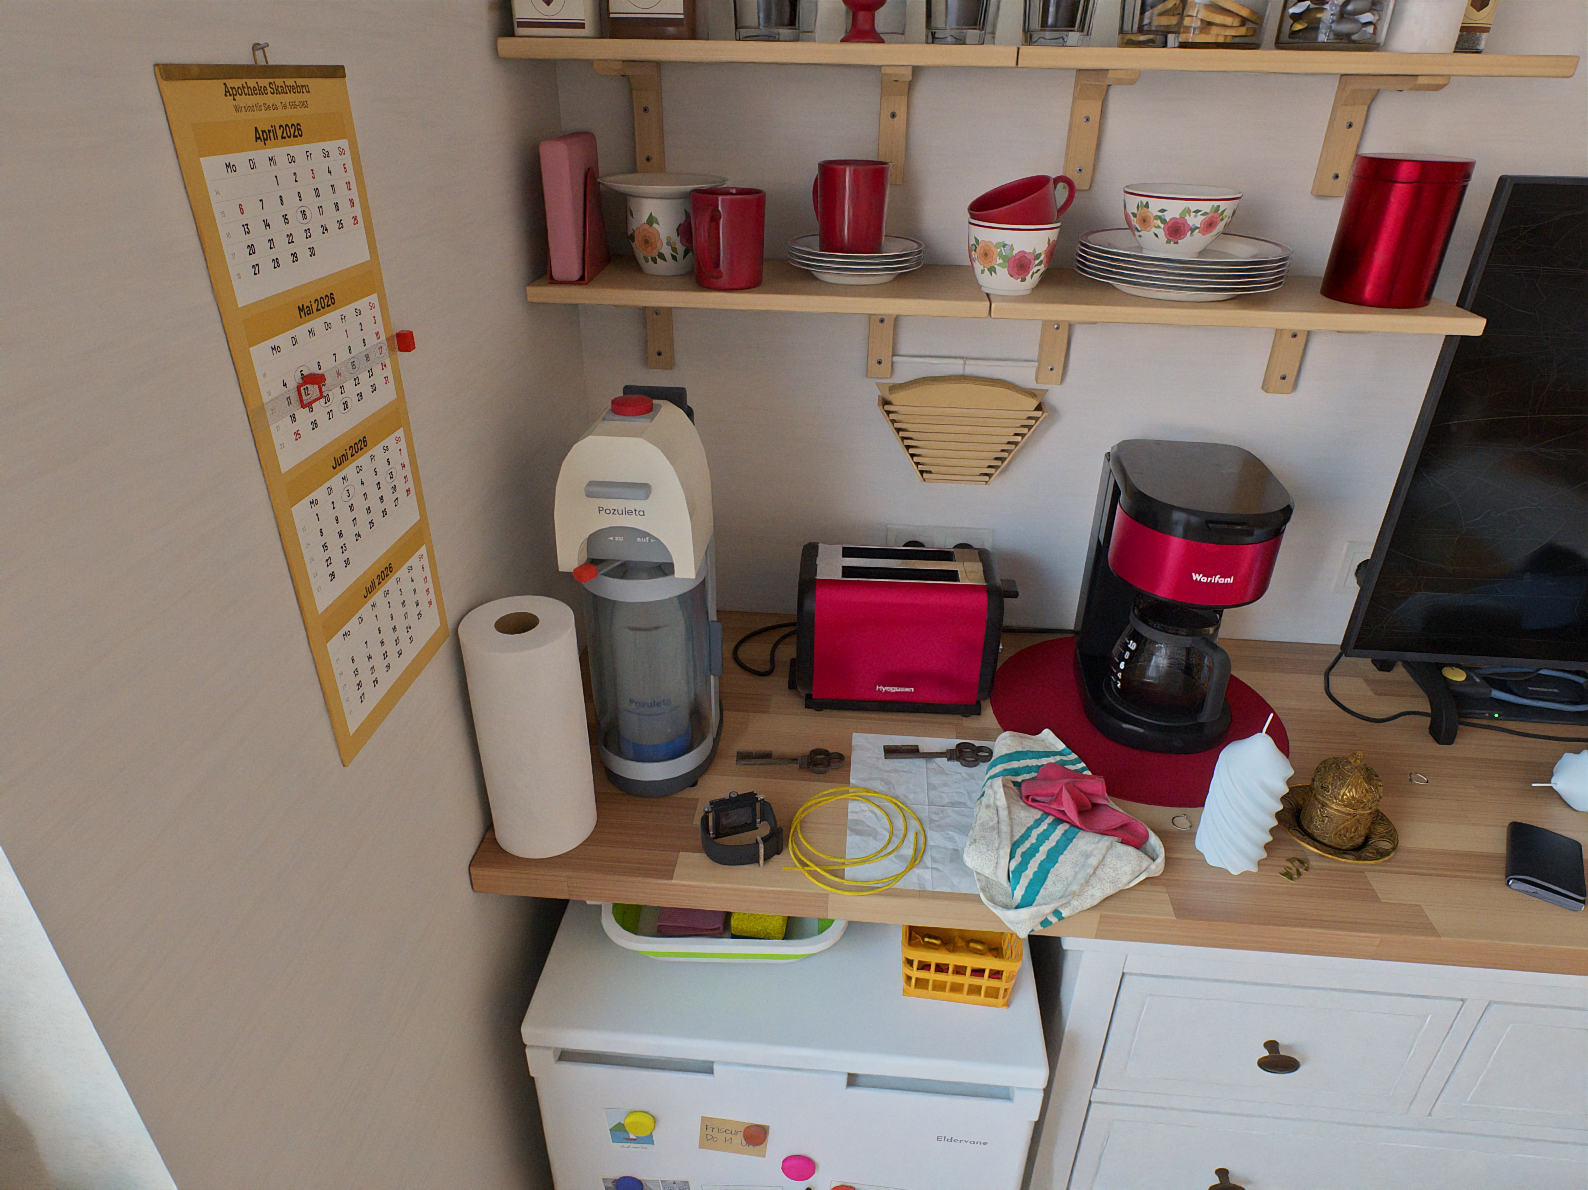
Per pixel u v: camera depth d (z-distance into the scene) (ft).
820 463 4.372
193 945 1.895
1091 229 3.805
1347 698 4.184
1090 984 3.287
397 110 2.511
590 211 3.451
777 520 4.526
